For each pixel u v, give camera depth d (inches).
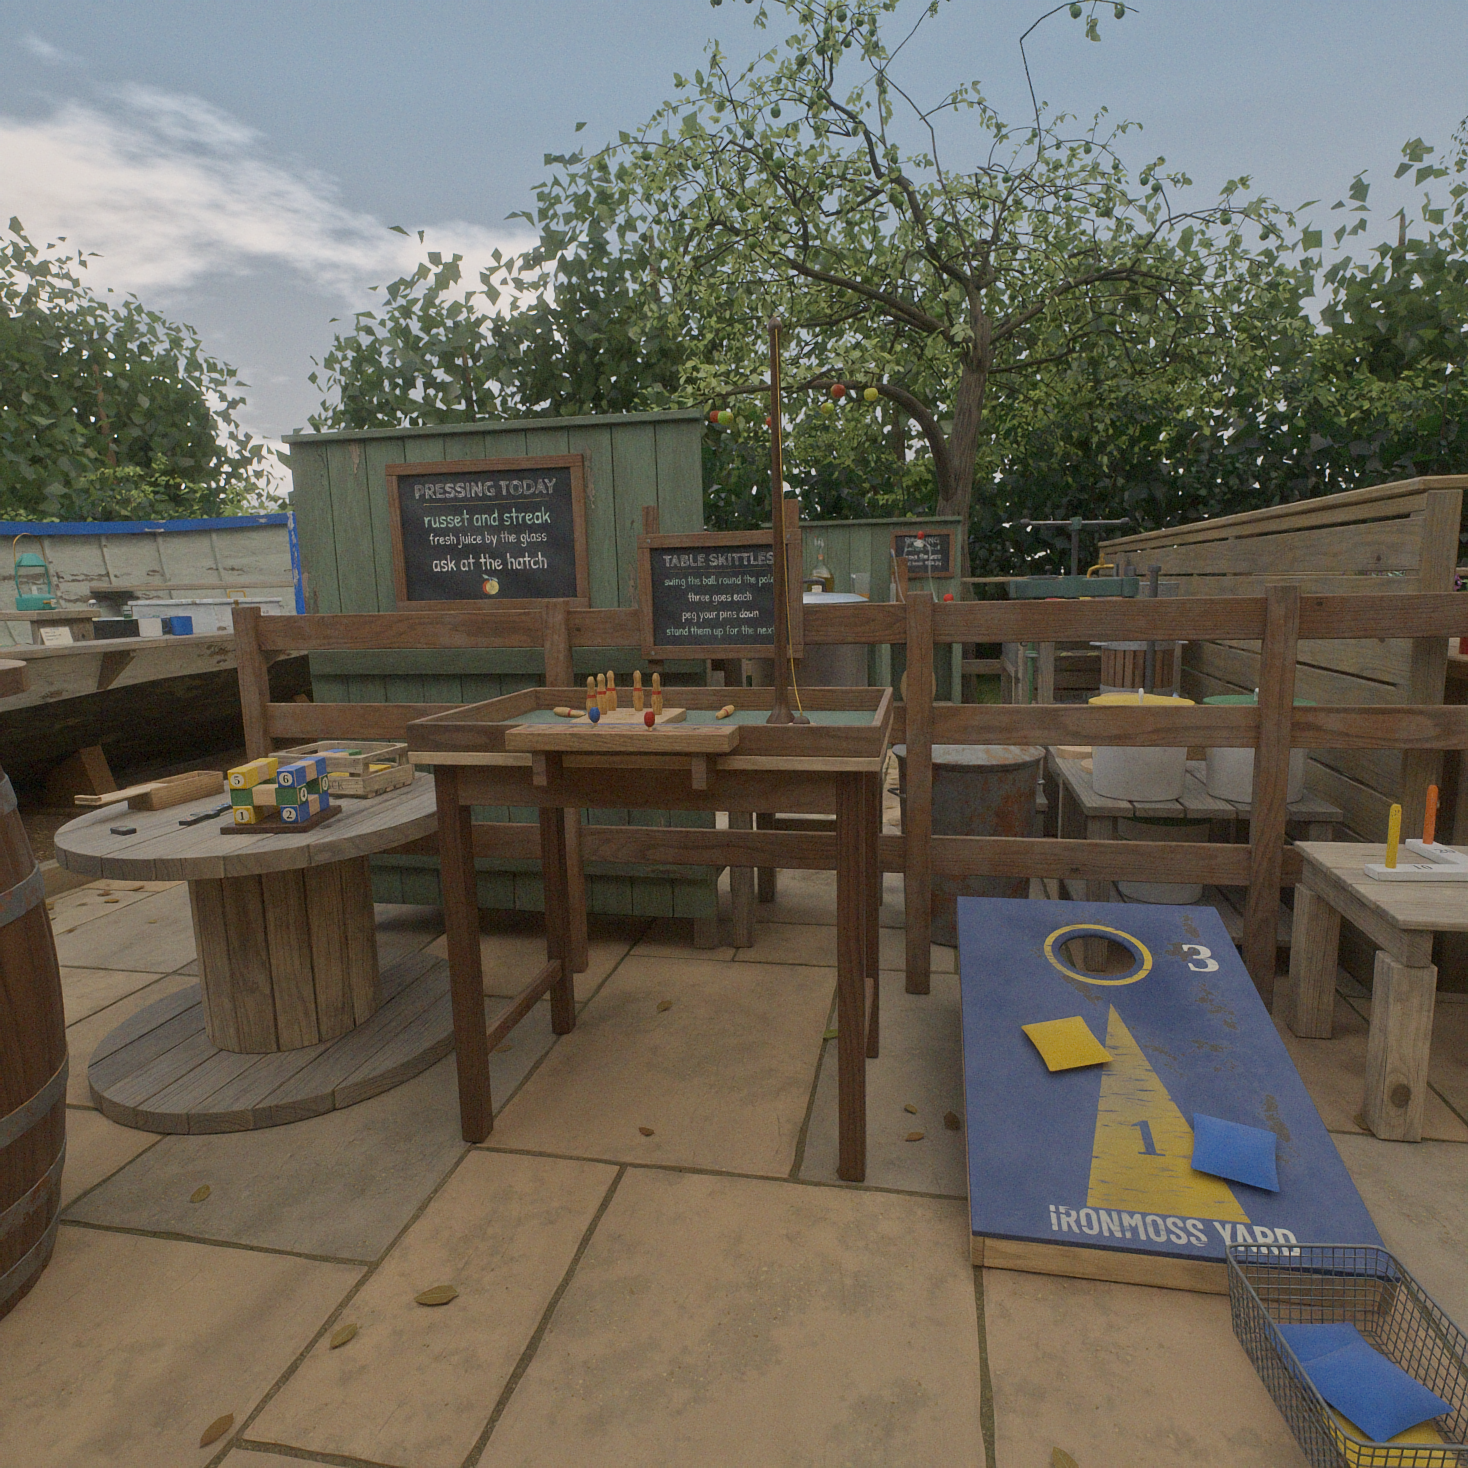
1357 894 68.03
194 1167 65.41
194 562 223.75
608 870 100.54
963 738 85.72
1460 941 86.55
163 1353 49.46
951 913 100.01
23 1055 51.28
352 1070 74.58
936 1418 44.56
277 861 67.73
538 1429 44.49
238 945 76.02
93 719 145.72
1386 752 84.43
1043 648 144.45
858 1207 59.60
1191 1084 62.21
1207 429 342.83
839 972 59.84
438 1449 43.50
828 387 196.06
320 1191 62.55
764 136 218.90
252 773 72.72
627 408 775.31
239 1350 49.53
